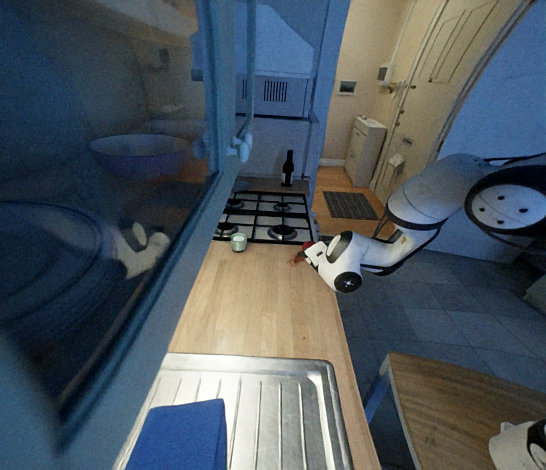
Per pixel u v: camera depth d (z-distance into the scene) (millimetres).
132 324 168
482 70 2004
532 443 593
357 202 3642
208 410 592
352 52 3960
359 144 3965
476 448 662
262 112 1661
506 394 759
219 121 373
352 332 1847
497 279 2442
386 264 741
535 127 2068
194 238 275
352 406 636
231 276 980
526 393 772
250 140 468
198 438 558
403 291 2223
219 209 399
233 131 476
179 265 234
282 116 1734
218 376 676
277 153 1758
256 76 1553
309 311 864
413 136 2975
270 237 1289
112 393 147
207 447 547
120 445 170
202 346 738
